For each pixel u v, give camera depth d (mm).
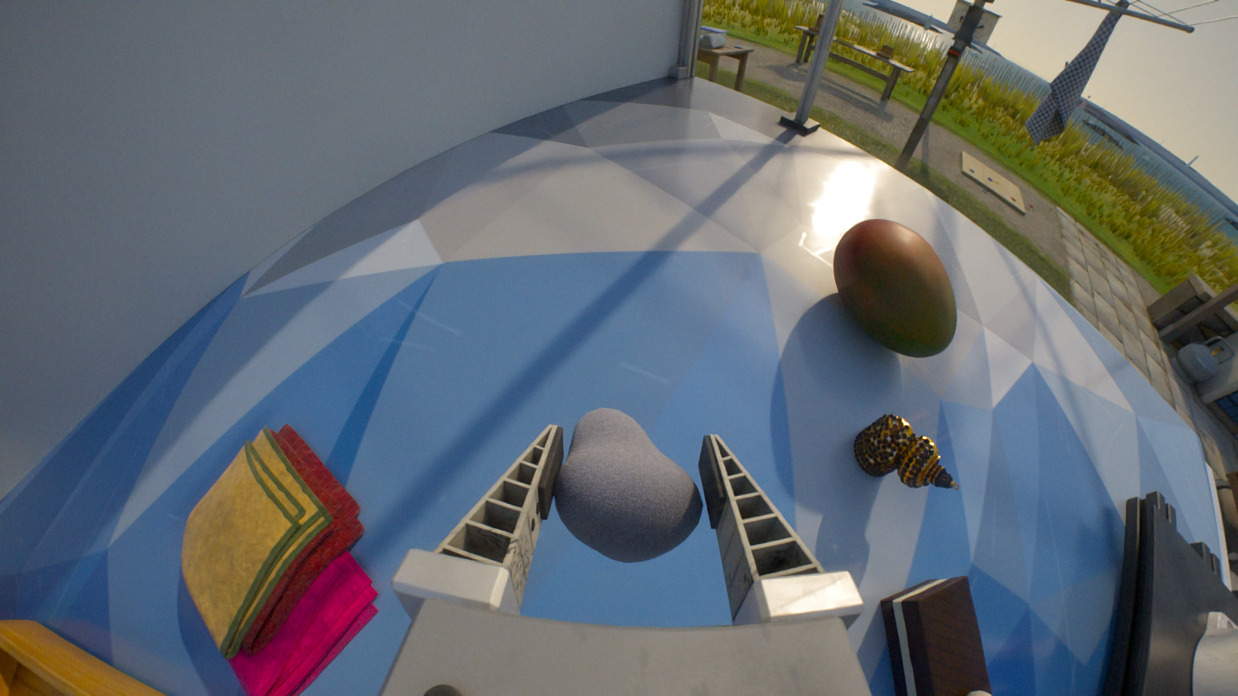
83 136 138
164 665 132
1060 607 166
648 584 214
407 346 308
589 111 570
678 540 112
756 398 285
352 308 332
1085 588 169
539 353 305
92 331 220
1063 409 271
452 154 495
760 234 392
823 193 451
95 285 206
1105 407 270
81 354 215
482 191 433
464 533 83
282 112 293
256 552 168
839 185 468
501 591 65
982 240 433
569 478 112
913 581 202
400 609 196
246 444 231
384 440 260
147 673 124
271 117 286
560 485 112
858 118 2578
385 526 225
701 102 609
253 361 296
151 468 220
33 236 134
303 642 163
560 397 284
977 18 678
